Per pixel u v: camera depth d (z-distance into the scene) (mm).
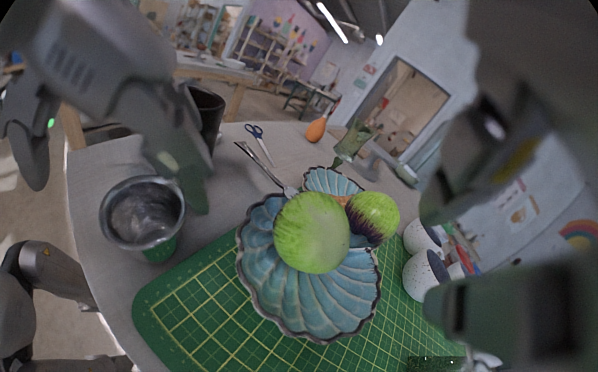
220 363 87
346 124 2506
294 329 108
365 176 545
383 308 205
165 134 54
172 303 102
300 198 152
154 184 109
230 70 1214
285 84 5542
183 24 2809
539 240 1116
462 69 1278
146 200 113
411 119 5018
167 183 113
